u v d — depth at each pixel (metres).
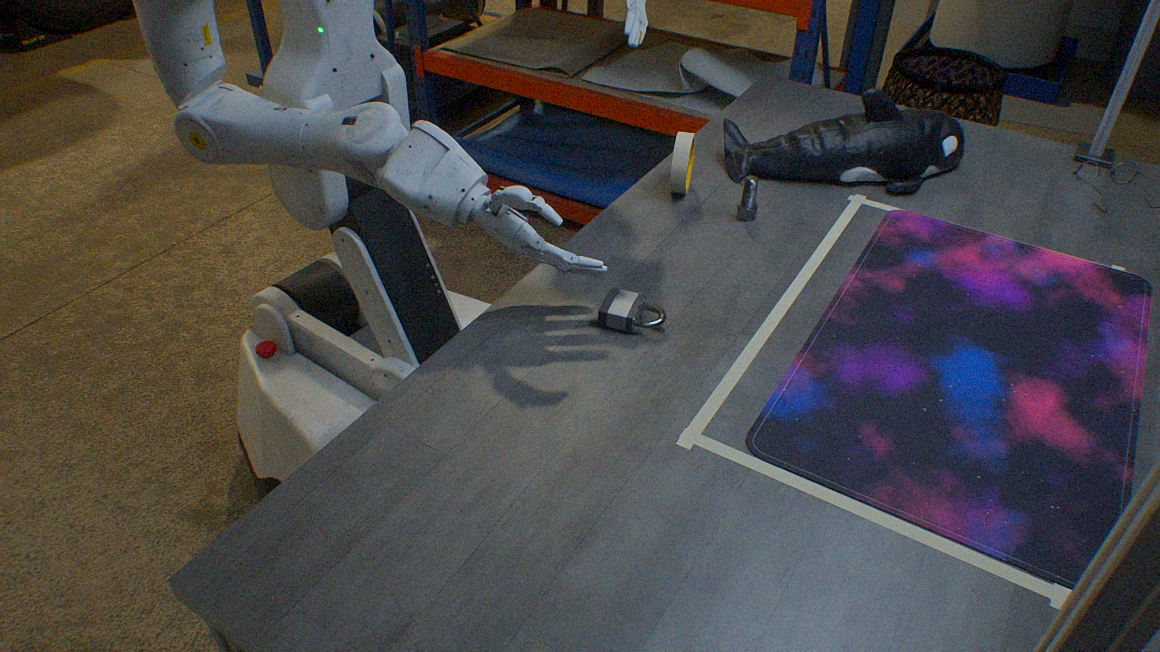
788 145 1.292
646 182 1.313
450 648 0.677
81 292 2.419
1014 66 3.674
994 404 0.911
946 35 3.786
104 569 1.661
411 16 2.551
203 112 1.123
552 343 0.992
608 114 2.350
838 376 0.946
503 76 2.483
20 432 1.963
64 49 4.043
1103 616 0.245
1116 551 0.235
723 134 1.456
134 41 4.131
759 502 0.802
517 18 2.846
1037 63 3.683
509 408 0.903
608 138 2.973
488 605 0.709
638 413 0.898
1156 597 0.231
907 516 0.786
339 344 1.543
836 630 0.692
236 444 1.941
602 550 0.756
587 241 1.173
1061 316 1.040
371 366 1.496
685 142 1.225
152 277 2.482
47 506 1.787
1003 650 0.678
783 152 1.291
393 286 1.416
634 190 1.292
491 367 0.956
